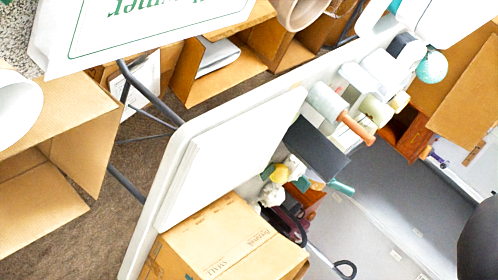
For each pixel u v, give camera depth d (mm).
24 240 1785
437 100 3360
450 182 7218
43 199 1885
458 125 3278
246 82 3832
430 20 934
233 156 1991
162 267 2122
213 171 1952
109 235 3889
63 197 1915
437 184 7159
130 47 826
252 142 2032
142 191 3805
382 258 6544
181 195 1891
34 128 1509
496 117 3178
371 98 2843
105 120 1738
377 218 6408
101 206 3532
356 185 6700
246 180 2262
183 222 2142
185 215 2040
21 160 1937
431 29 939
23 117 656
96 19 735
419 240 6475
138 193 2289
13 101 658
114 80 2253
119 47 808
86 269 3987
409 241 6345
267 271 2101
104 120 1740
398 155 7264
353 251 6755
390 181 6923
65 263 3692
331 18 3119
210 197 2099
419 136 5320
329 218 6801
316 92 2193
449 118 3274
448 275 6215
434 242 6529
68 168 1935
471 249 96
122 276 2181
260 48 2926
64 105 1589
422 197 6927
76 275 3935
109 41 783
